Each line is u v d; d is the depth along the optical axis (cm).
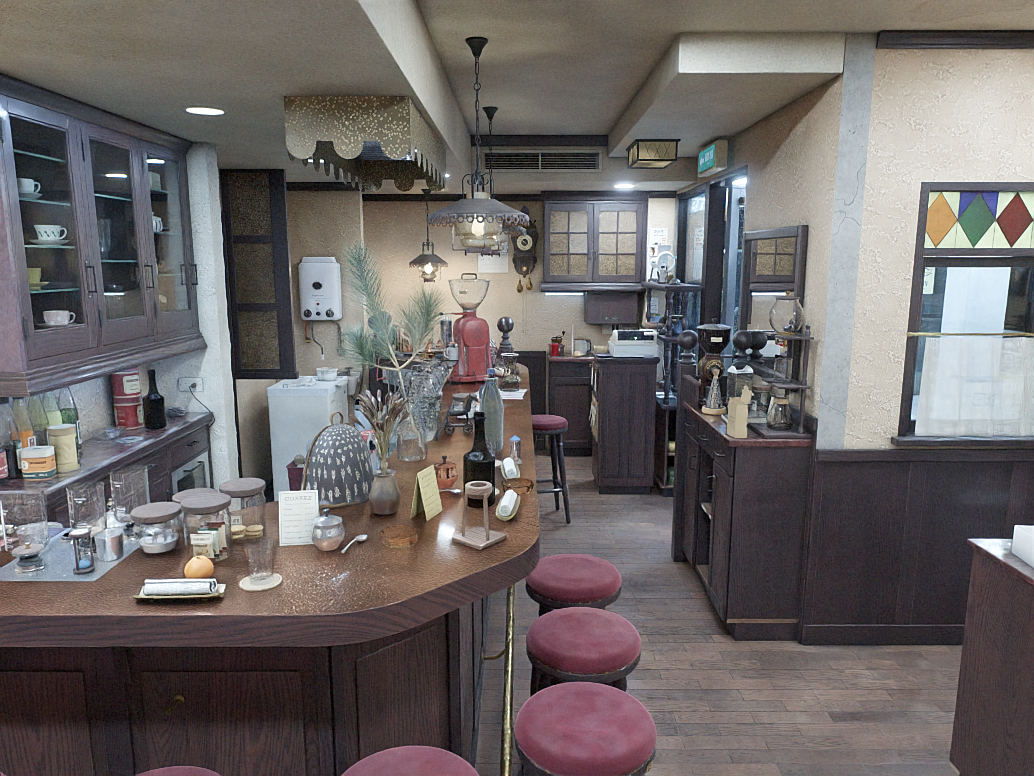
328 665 165.9
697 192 552.9
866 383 318.6
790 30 290.8
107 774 171.7
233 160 428.4
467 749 227.0
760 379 398.9
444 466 230.9
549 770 159.6
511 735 241.5
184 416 372.9
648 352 538.1
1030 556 215.5
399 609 155.7
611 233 622.4
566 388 650.5
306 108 260.4
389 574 168.8
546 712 172.5
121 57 210.6
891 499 327.2
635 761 160.0
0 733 169.0
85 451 304.7
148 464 321.8
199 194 364.7
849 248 308.4
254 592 159.6
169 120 305.6
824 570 333.1
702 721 283.3
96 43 197.0
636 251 624.8
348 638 151.7
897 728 279.0
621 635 208.5
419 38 263.8
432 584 163.6
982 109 298.6
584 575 247.5
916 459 322.6
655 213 619.2
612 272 628.7
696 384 385.6
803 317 338.2
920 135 300.4
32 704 167.7
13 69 223.8
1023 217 312.1
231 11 171.6
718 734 275.5
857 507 327.8
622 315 636.8
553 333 670.1
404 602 156.3
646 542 462.8
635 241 624.1
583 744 161.6
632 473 552.7
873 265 309.7
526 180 542.0
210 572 165.4
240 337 489.1
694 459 396.7
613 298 634.3
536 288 662.9
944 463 324.3
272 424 503.9
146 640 150.6
